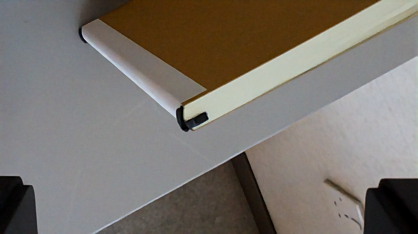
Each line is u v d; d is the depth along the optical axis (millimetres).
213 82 194
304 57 195
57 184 336
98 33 295
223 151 358
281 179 1159
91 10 320
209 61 211
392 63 373
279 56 193
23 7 311
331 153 893
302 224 1167
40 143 329
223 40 222
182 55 226
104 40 281
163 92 204
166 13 279
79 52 323
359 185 855
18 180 97
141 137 343
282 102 360
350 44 199
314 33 196
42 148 330
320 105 367
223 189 1420
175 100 194
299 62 195
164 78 213
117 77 331
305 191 1068
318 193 1015
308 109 366
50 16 315
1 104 319
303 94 363
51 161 333
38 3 312
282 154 1090
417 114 645
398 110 675
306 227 1154
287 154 1066
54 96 325
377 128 736
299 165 1037
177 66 218
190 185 1396
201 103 190
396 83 654
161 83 210
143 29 272
